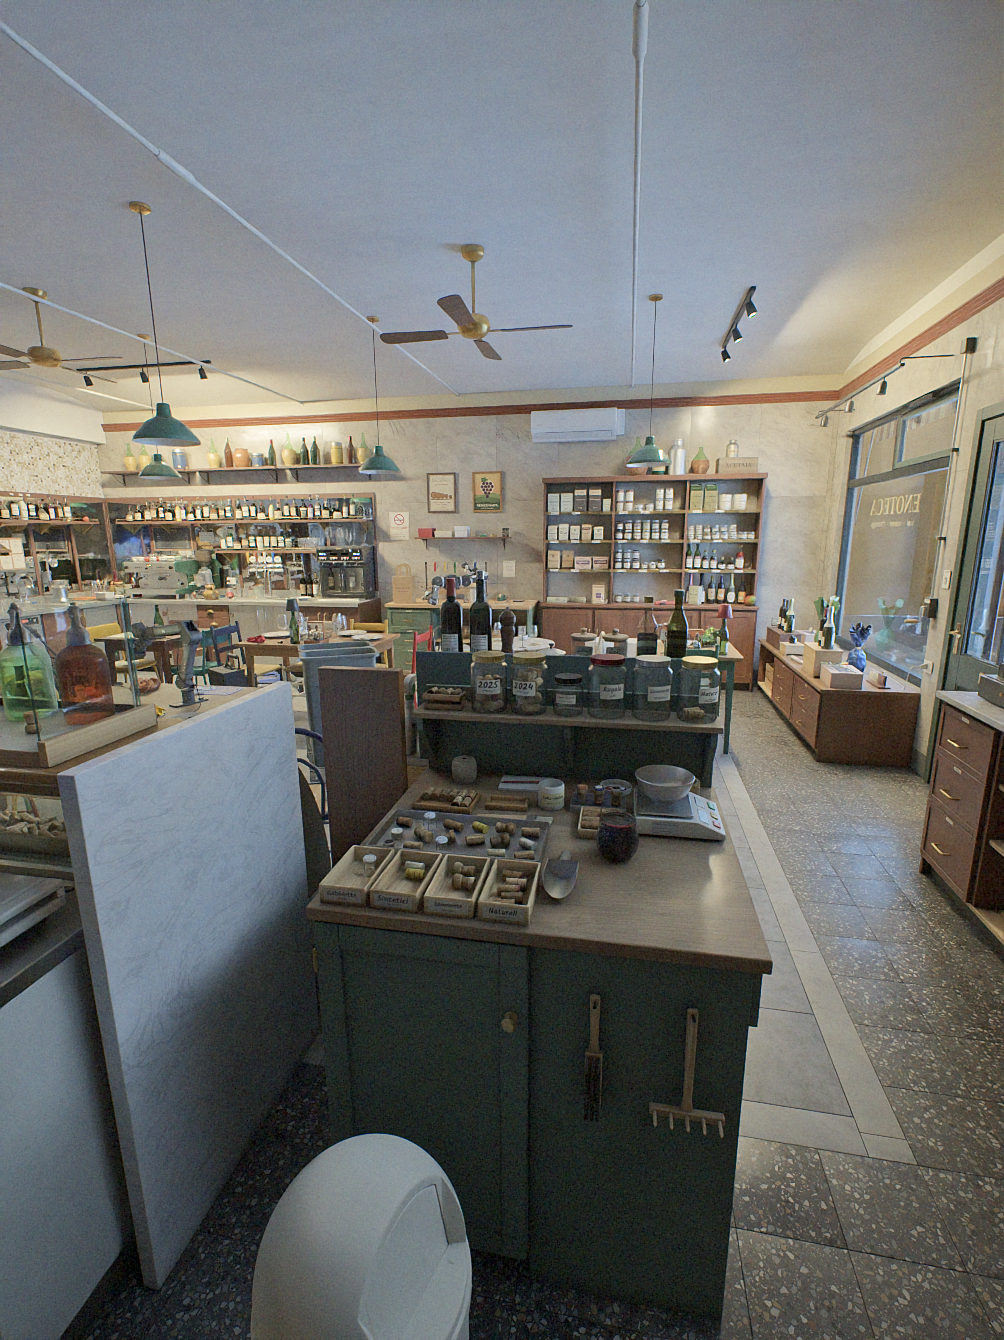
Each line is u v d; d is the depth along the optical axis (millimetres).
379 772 1917
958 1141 1715
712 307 4672
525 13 2028
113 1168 1344
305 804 2035
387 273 4030
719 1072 1196
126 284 4180
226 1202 1571
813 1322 1324
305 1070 1956
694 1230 1286
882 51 2197
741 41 2148
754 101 2447
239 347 5587
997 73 2306
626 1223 1316
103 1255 1325
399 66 2253
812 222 3403
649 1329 1313
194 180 2696
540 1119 1301
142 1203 1334
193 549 7929
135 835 1270
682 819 1533
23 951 1170
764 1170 1640
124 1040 1261
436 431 7051
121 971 1247
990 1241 1473
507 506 7076
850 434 6009
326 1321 781
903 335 4815
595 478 6542
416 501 7265
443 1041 1290
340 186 3024
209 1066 1532
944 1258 1439
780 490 6503
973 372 3801
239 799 1614
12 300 4448
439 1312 871
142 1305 1360
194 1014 1470
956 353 4010
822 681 4677
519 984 1216
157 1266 1378
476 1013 1260
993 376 3587
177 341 5404
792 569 6642
